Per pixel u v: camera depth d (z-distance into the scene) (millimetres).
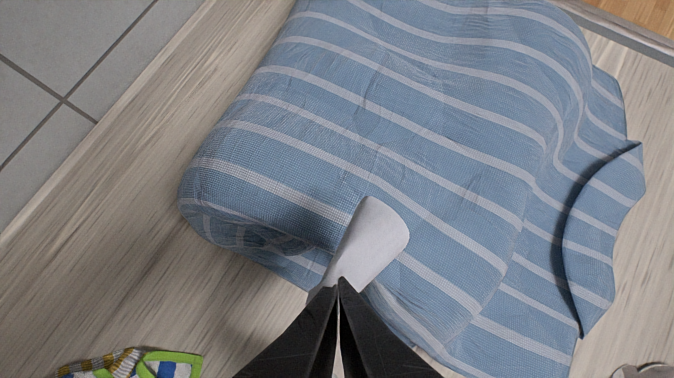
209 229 289
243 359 308
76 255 336
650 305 314
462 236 242
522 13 291
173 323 317
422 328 237
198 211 233
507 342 281
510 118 262
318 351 79
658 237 331
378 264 140
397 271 225
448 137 264
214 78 389
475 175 257
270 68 281
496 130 260
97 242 339
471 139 262
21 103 245
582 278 301
